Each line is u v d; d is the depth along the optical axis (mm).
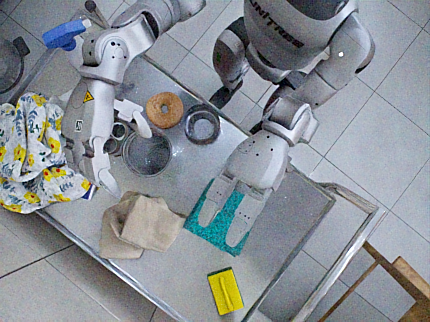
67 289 858
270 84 1790
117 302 977
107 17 1797
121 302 993
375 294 1760
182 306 917
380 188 1777
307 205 928
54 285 833
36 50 1790
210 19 1799
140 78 936
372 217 807
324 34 673
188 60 1793
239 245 907
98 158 498
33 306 713
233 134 932
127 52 509
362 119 1788
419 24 1805
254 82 1790
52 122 841
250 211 549
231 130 933
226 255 922
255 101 1787
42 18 1795
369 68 1796
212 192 584
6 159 865
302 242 916
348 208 1773
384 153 1783
